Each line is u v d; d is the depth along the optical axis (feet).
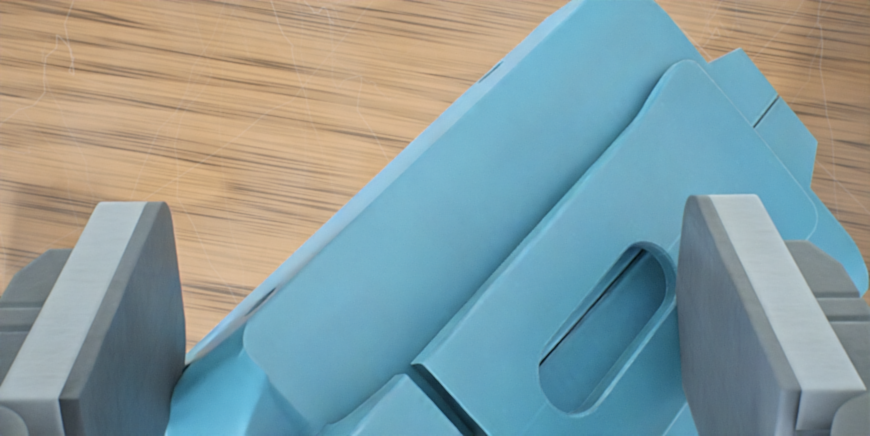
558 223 0.422
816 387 0.309
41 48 1.204
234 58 1.205
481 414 0.389
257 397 0.404
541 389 0.401
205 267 1.224
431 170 0.442
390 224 0.431
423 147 0.466
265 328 0.410
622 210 0.436
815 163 1.216
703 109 0.464
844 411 0.295
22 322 0.364
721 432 0.373
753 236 0.380
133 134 1.212
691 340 0.413
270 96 1.209
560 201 0.434
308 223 1.220
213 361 0.412
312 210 1.219
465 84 1.208
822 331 0.332
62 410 0.310
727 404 0.365
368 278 0.421
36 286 0.383
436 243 0.432
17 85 1.207
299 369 0.405
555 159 0.455
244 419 0.406
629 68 0.474
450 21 1.203
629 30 0.477
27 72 1.206
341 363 0.411
